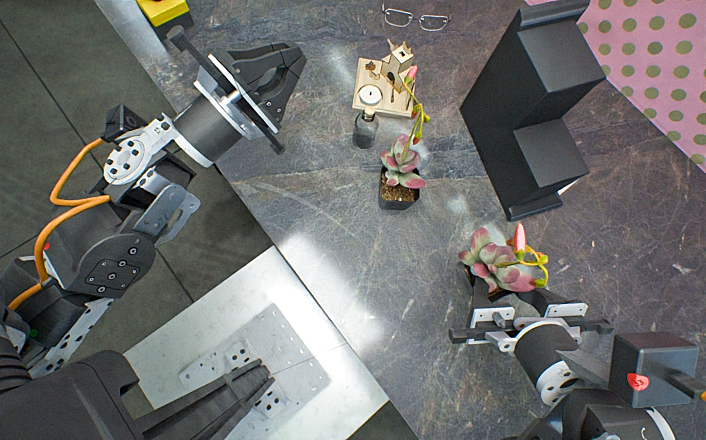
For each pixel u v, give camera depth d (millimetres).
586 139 700
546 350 336
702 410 575
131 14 693
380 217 621
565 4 482
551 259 625
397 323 573
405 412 538
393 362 557
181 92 655
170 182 351
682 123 683
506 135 574
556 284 614
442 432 535
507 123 563
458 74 718
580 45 489
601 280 622
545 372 325
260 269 883
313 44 709
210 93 348
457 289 597
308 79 686
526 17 475
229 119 353
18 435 144
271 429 780
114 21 685
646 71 680
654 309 616
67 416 172
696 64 614
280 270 886
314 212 613
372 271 593
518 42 492
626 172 687
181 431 318
